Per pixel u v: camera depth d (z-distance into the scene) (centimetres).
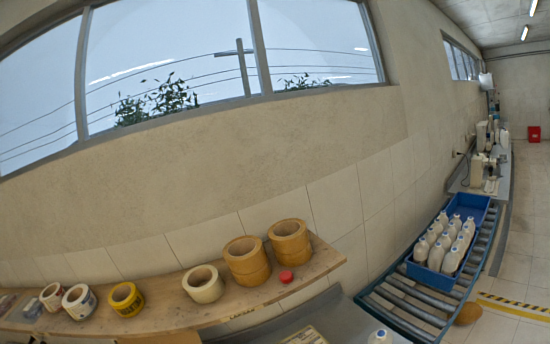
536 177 158.8
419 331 40.5
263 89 64.8
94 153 29.8
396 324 46.6
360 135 78.4
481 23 184.9
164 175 41.9
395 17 99.1
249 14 62.3
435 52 131.7
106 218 30.2
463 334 51.4
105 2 30.3
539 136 240.4
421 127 108.6
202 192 47.5
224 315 26.5
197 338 28.2
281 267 42.9
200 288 30.1
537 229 86.6
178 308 25.9
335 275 72.6
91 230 26.1
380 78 102.2
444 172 135.0
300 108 63.8
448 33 166.9
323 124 68.6
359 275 81.2
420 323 82.0
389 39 92.9
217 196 49.7
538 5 73.3
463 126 172.2
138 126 42.8
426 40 122.8
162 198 41.2
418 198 108.7
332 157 70.7
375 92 84.1
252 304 30.4
